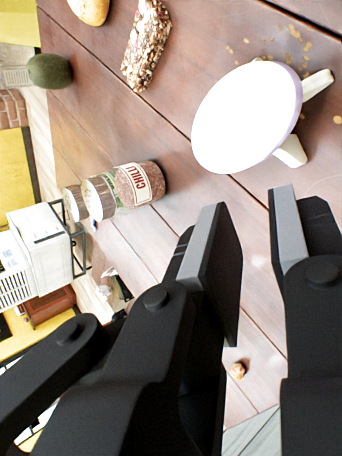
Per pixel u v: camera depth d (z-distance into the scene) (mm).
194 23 273
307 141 230
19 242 2876
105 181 357
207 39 268
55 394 52
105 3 346
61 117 610
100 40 401
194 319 56
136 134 415
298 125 231
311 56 207
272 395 384
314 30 200
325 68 203
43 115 3020
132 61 334
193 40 281
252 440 1014
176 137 350
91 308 4440
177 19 287
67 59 497
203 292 62
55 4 462
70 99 545
